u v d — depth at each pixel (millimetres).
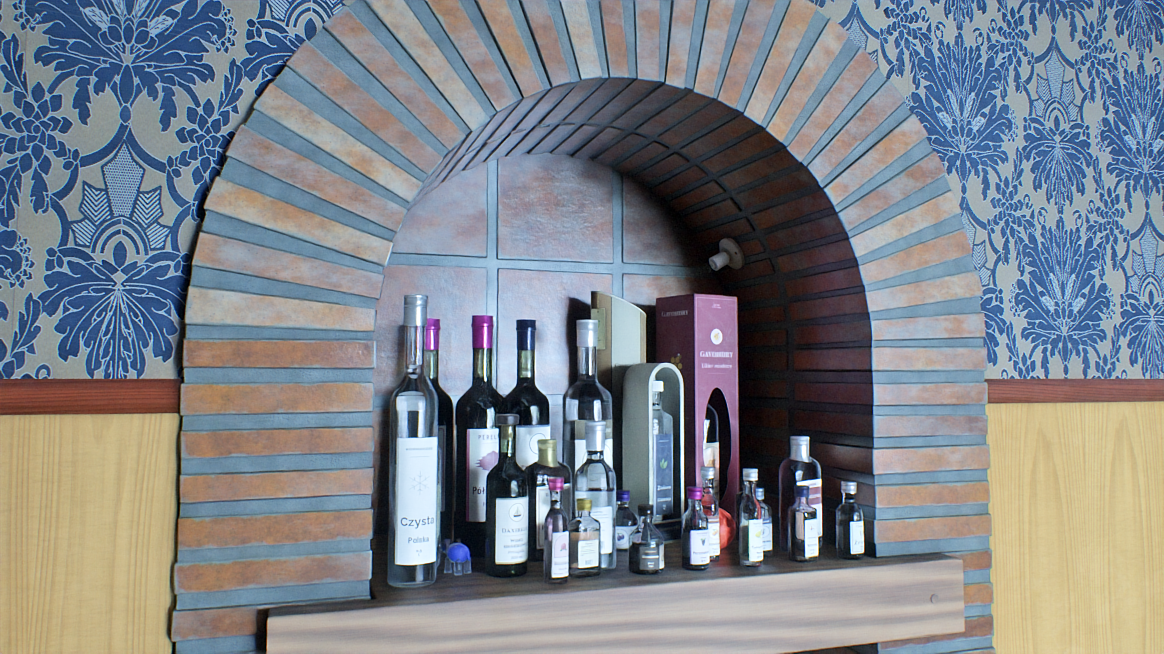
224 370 931
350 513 962
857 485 1224
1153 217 1449
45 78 926
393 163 1003
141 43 959
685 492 1356
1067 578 1316
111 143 942
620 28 1107
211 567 913
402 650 929
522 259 1461
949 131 1320
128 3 957
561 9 1085
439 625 943
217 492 918
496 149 1363
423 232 1409
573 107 1221
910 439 1216
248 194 947
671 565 1131
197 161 970
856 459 1224
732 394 1393
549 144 1419
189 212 964
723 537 1213
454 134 1029
